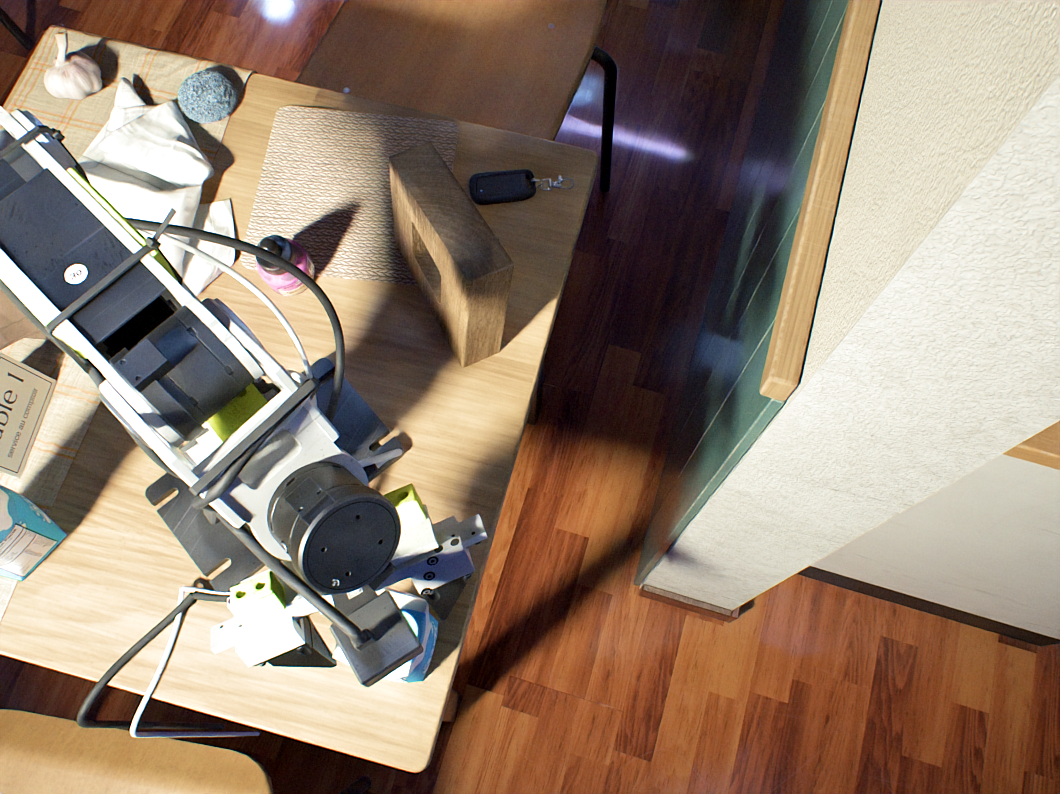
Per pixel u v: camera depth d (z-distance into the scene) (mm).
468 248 753
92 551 837
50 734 1068
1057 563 1133
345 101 1013
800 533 984
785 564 1124
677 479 1288
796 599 1562
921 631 1546
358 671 550
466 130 1002
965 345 535
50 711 1483
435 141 991
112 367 491
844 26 802
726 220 1818
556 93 1373
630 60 1951
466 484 863
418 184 792
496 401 893
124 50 1028
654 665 1521
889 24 724
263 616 606
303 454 517
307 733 785
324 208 960
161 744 1073
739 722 1491
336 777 1455
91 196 534
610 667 1519
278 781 1451
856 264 595
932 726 1493
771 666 1523
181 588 812
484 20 1419
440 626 818
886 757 1476
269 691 797
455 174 982
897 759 1475
